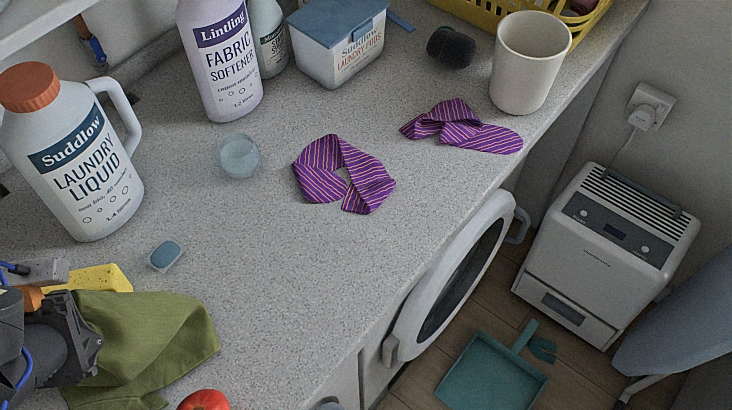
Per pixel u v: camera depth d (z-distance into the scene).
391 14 1.125
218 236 0.896
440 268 1.144
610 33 1.147
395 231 0.900
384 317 0.842
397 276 0.858
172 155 0.983
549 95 1.056
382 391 1.558
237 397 0.763
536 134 1.009
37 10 0.573
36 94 0.681
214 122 1.023
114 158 0.830
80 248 0.885
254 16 0.976
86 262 0.872
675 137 1.389
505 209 1.272
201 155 0.983
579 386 1.667
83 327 0.687
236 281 0.854
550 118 1.030
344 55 1.015
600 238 1.382
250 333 0.811
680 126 1.361
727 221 1.453
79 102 0.738
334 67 1.013
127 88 1.069
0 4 0.564
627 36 1.297
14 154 0.713
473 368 1.692
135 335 0.740
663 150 1.436
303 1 1.152
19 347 0.534
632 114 1.358
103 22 0.975
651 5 1.216
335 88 1.060
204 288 0.848
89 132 0.764
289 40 1.138
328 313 0.827
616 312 1.513
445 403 1.641
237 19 0.885
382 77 1.082
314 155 0.979
